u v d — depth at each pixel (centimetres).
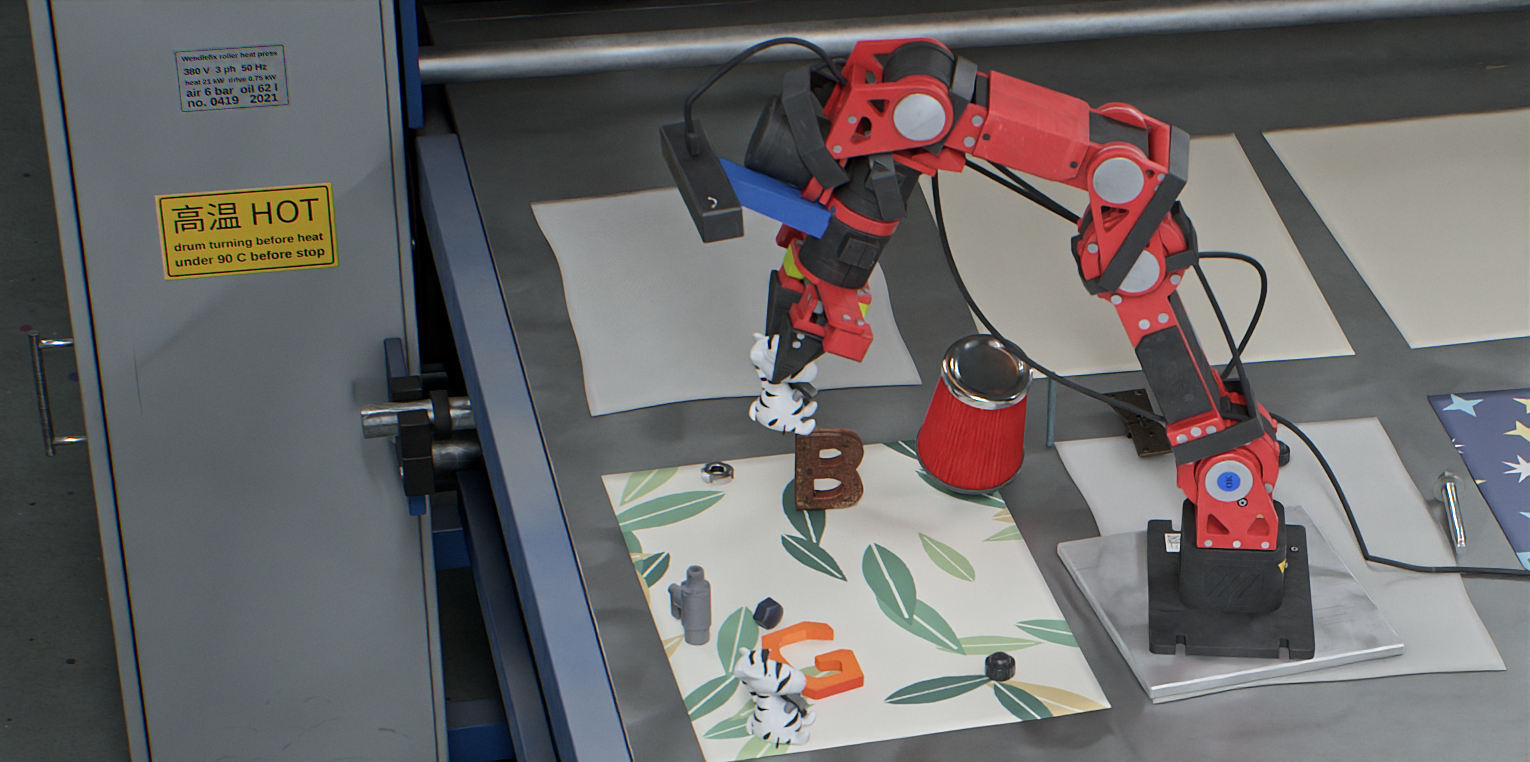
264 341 361.0
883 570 298.1
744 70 367.9
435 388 447.3
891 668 287.3
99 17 337.2
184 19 339.6
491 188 345.1
